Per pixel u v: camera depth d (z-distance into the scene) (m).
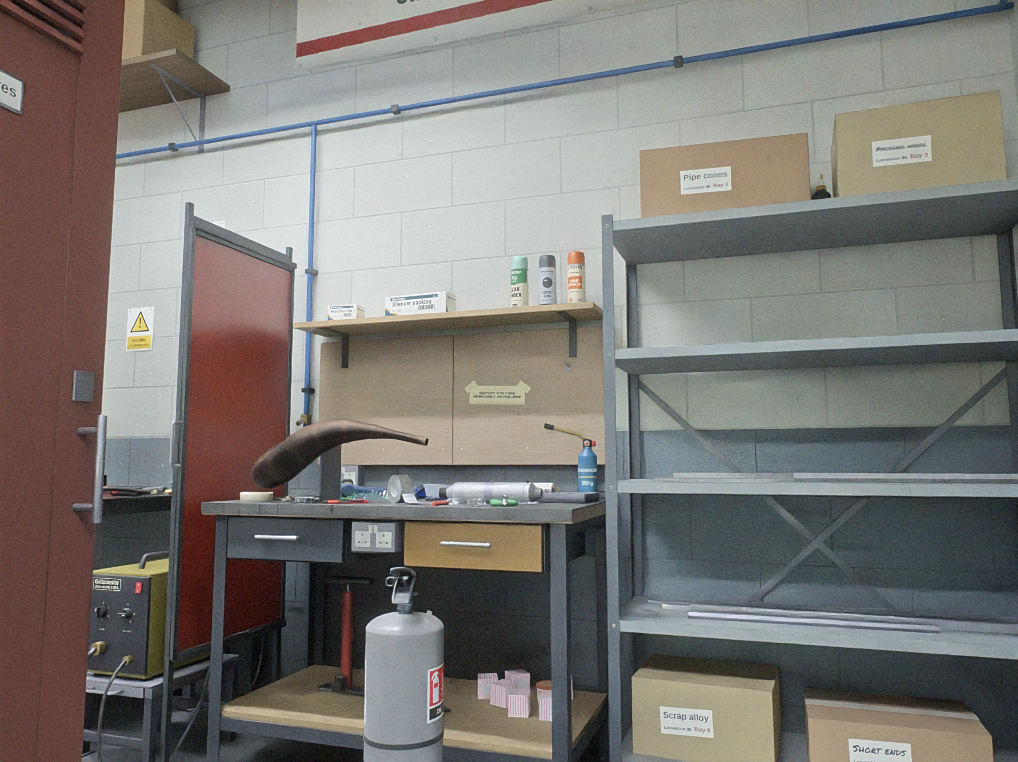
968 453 2.368
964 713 2.124
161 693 2.465
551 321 2.823
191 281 2.581
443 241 3.038
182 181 3.508
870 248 2.520
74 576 1.000
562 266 2.864
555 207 2.898
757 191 2.298
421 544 2.243
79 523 1.010
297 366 3.201
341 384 3.083
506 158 2.985
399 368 3.004
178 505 2.494
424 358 2.973
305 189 3.280
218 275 2.719
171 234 3.497
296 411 3.180
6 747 0.904
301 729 2.335
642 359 2.308
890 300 2.485
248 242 2.903
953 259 2.437
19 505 0.931
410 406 2.972
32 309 0.957
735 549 2.561
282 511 2.388
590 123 2.886
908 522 2.402
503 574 2.816
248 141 3.407
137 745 2.431
